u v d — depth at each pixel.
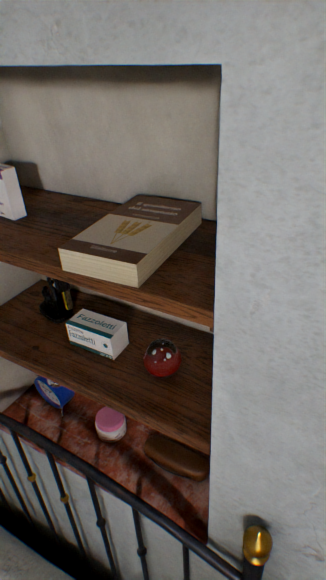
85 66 0.657
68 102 0.711
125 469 0.875
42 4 0.363
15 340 0.822
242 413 0.511
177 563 0.879
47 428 0.976
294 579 0.656
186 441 0.621
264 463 0.540
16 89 0.756
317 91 0.288
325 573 0.600
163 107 0.624
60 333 0.835
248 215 0.364
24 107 0.769
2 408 1.026
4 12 0.388
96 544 1.111
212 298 0.481
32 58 0.398
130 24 0.331
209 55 0.313
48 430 0.970
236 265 0.399
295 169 0.323
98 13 0.340
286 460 0.513
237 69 0.307
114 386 0.703
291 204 0.339
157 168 0.686
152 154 0.677
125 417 0.993
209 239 0.615
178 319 0.848
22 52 0.400
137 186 0.727
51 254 0.596
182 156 0.650
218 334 0.461
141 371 0.732
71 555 1.306
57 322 0.862
